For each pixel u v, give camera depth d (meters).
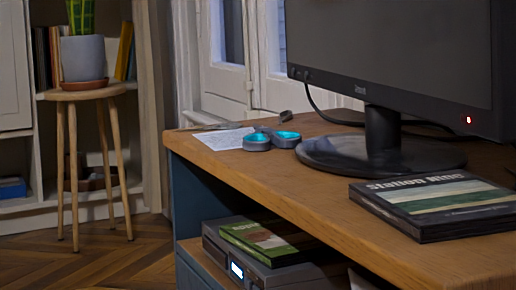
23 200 3.262
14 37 3.113
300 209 0.965
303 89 2.062
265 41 2.293
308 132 1.426
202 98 2.875
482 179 0.948
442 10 0.918
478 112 0.859
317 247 1.209
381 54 1.091
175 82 3.071
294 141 1.294
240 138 1.416
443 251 0.772
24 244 3.080
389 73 1.070
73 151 2.909
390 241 0.811
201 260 1.438
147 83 2.866
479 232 0.808
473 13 0.854
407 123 1.421
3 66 3.105
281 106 2.207
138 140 3.516
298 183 1.071
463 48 0.879
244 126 1.536
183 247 1.519
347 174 1.080
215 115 2.750
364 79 1.155
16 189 3.261
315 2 1.335
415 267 0.737
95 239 3.073
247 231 1.313
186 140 1.438
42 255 2.931
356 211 0.924
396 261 0.764
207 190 1.576
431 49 0.950
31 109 3.175
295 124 1.516
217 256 1.361
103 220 3.324
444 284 0.694
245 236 1.287
